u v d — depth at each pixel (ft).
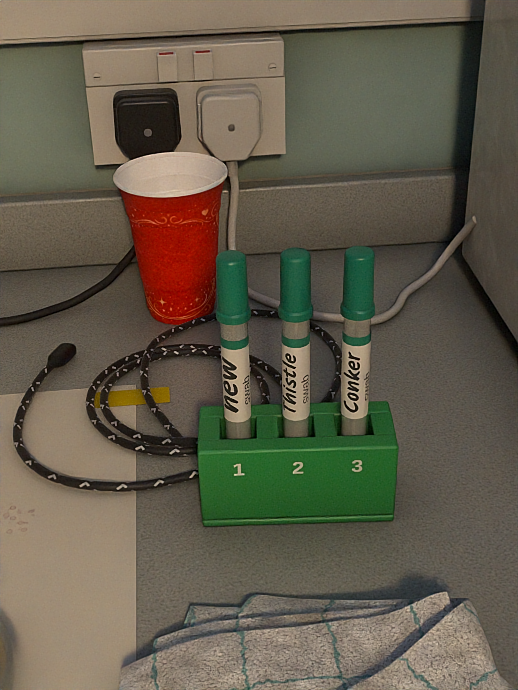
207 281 2.344
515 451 1.941
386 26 2.470
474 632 1.390
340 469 1.708
